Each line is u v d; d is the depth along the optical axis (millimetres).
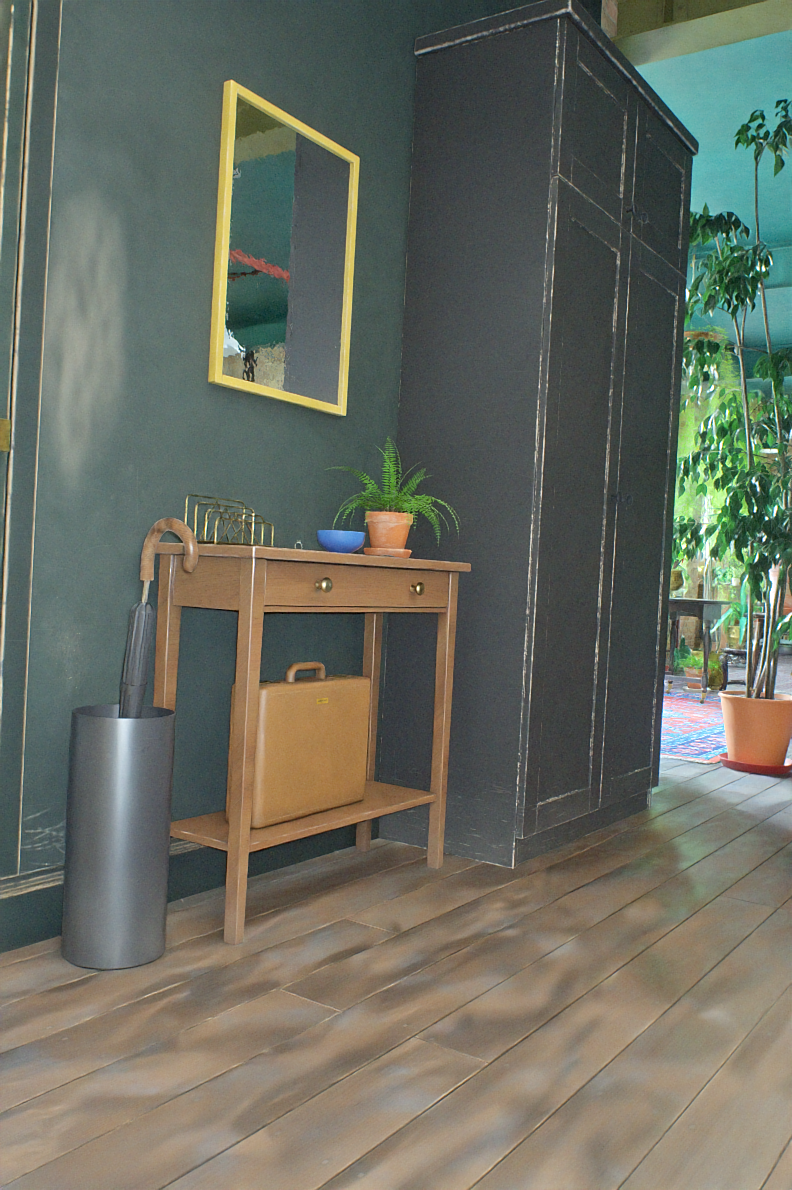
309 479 2719
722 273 4099
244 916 2131
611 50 2948
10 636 1982
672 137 3431
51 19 1980
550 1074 1625
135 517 2240
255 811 2275
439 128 2968
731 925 2407
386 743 3037
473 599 2879
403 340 3027
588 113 2907
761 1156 1413
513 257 2825
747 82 5500
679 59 5302
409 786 2989
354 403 2863
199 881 2440
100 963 1944
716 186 6947
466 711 2886
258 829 2279
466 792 2881
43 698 2067
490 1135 1435
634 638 3396
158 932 2011
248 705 2108
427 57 2995
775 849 3155
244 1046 1667
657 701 3583
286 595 2194
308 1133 1416
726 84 5536
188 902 2372
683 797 3890
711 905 2554
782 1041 1787
